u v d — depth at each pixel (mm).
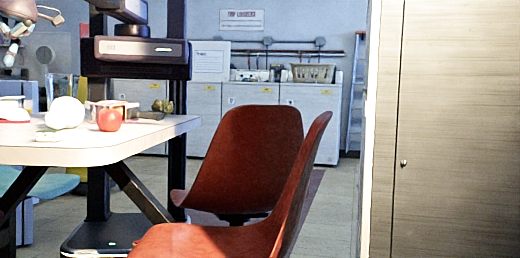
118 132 1281
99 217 2199
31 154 971
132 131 1318
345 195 4028
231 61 6451
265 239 1329
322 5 6163
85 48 2098
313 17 6196
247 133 1517
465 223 762
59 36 6923
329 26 6164
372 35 772
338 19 6136
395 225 783
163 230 1367
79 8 6831
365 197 793
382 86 775
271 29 6314
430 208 771
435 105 758
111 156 1019
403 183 776
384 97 775
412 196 775
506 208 749
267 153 1559
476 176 754
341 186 4393
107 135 1202
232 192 1567
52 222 3044
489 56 739
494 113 743
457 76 749
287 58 6299
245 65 6417
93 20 2135
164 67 2142
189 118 1883
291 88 5433
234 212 1625
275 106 1506
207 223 3098
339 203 3742
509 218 749
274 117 1525
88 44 2098
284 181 1623
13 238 1966
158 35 6629
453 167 760
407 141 770
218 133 1506
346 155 6232
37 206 3418
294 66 5543
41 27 6968
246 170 1552
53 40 6946
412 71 761
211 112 5639
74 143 1031
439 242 772
